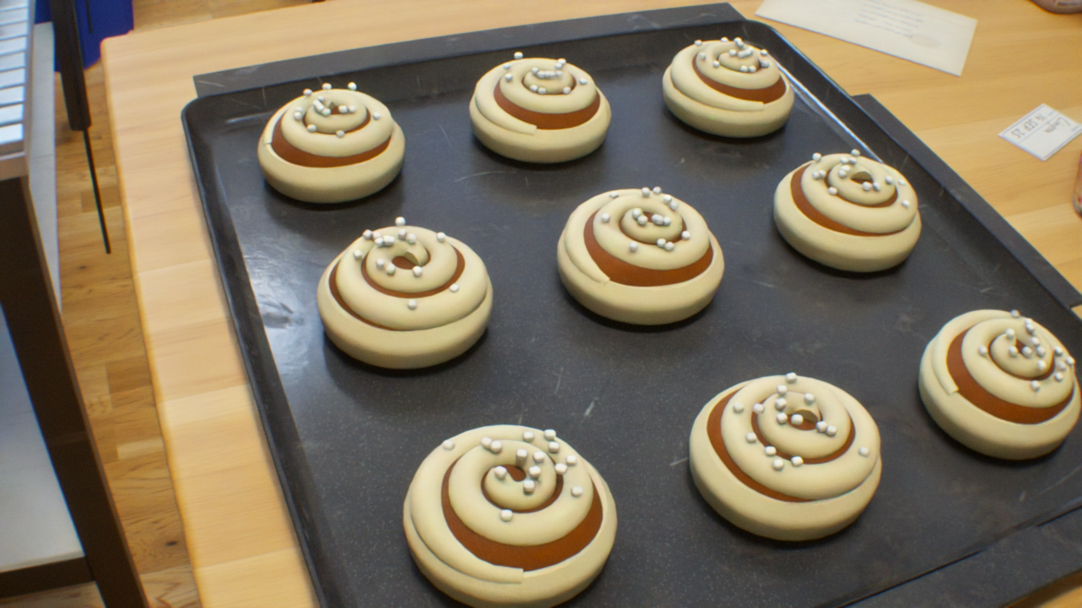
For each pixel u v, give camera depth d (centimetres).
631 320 51.0
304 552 39.1
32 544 115.7
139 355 173.2
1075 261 58.9
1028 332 47.5
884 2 81.9
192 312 51.1
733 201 60.0
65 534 117.4
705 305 52.2
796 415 42.3
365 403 47.2
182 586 141.2
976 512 44.5
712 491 42.7
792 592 41.2
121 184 58.6
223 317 51.0
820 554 42.6
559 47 69.0
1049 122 70.4
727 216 59.0
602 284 50.7
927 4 82.5
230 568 40.6
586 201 59.1
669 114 66.3
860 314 53.7
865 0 81.8
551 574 38.5
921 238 58.8
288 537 42.0
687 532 43.2
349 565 40.9
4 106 88.9
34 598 136.6
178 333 50.0
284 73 64.0
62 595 137.6
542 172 60.9
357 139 56.2
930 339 52.6
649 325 52.1
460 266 49.5
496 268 54.5
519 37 68.8
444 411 47.2
